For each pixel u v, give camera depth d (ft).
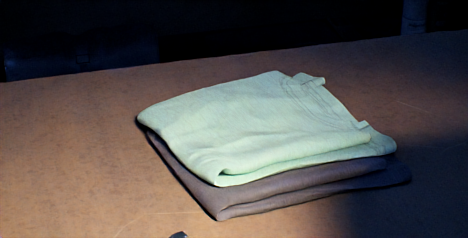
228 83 3.058
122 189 2.615
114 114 3.008
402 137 2.864
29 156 2.776
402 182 2.618
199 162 2.572
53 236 2.414
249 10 8.479
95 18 8.121
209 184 2.541
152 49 7.258
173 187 2.624
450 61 3.352
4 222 2.469
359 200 2.558
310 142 2.669
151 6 8.206
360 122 2.891
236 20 8.495
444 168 2.701
